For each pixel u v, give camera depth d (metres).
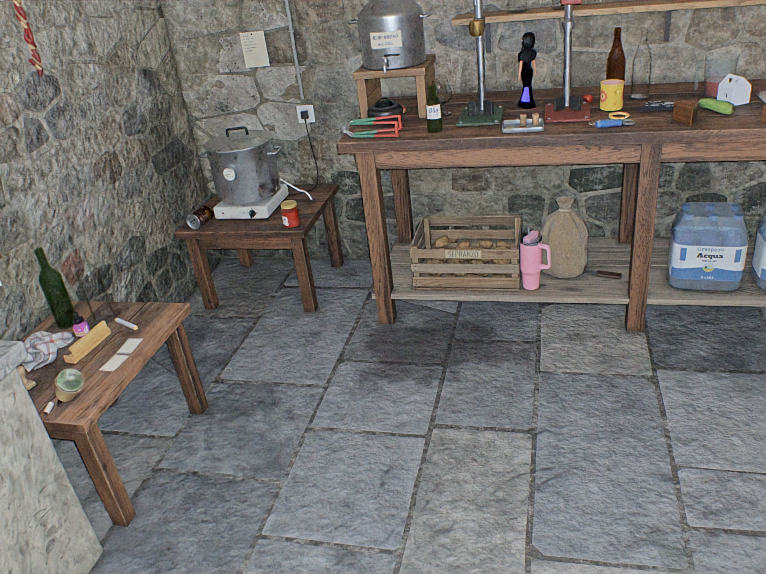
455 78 2.983
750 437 2.135
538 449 2.204
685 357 2.534
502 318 2.916
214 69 3.215
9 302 2.261
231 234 2.987
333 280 3.398
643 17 2.683
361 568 1.877
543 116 2.548
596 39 2.765
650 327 2.731
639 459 2.113
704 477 2.016
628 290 2.673
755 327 2.645
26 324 2.339
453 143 2.440
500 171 3.155
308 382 2.671
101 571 1.964
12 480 1.668
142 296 3.023
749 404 2.269
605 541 1.860
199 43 3.166
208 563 1.950
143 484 2.269
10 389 1.660
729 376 2.407
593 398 2.392
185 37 3.165
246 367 2.811
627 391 2.404
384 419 2.424
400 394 2.539
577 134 2.321
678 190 3.008
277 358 2.844
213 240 3.082
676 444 2.149
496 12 2.748
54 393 2.000
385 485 2.143
